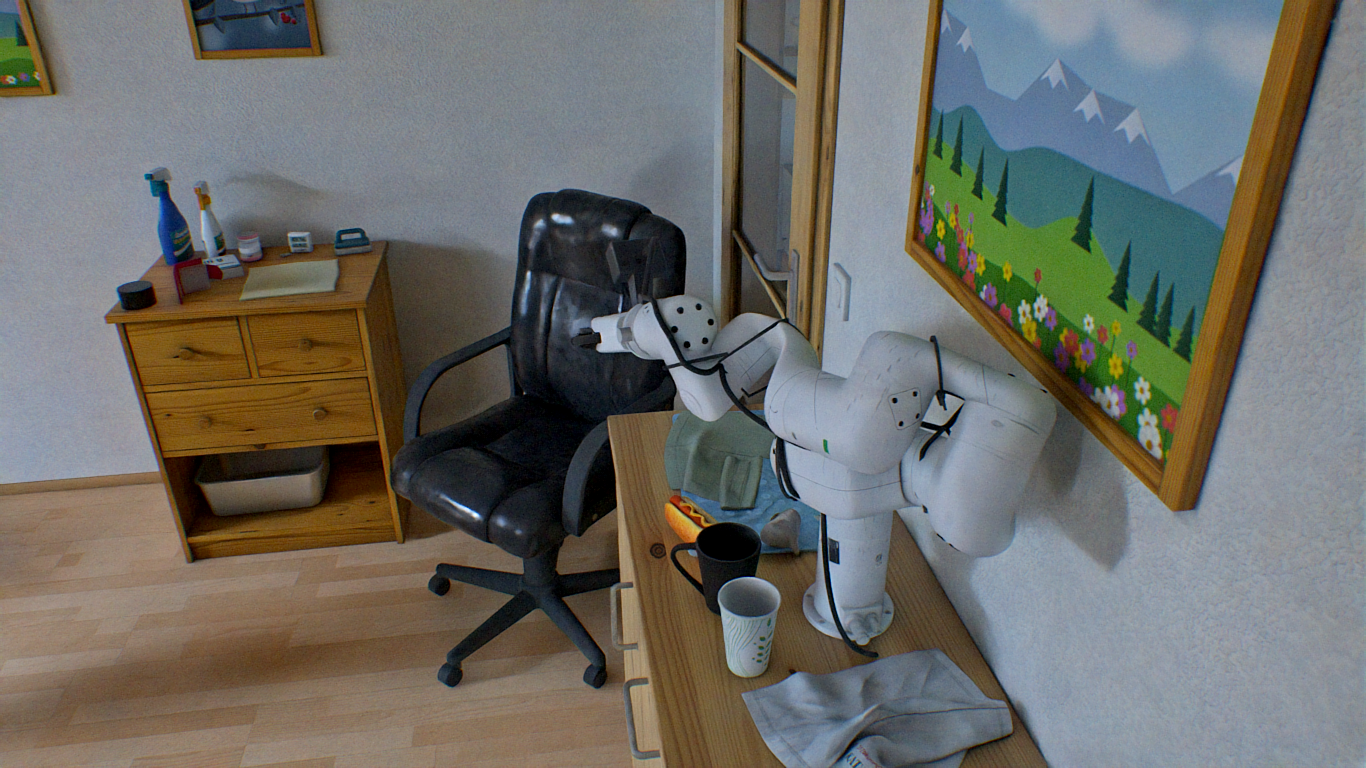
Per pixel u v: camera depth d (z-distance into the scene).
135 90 2.710
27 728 2.318
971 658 1.287
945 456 0.950
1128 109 0.864
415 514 3.081
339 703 2.380
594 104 2.910
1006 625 1.221
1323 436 0.690
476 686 2.426
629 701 1.317
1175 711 0.886
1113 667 0.983
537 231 2.479
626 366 2.368
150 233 2.891
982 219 1.169
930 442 1.074
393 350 3.020
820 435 0.981
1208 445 0.802
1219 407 0.785
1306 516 0.711
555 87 2.871
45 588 2.775
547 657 2.514
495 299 3.142
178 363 2.590
